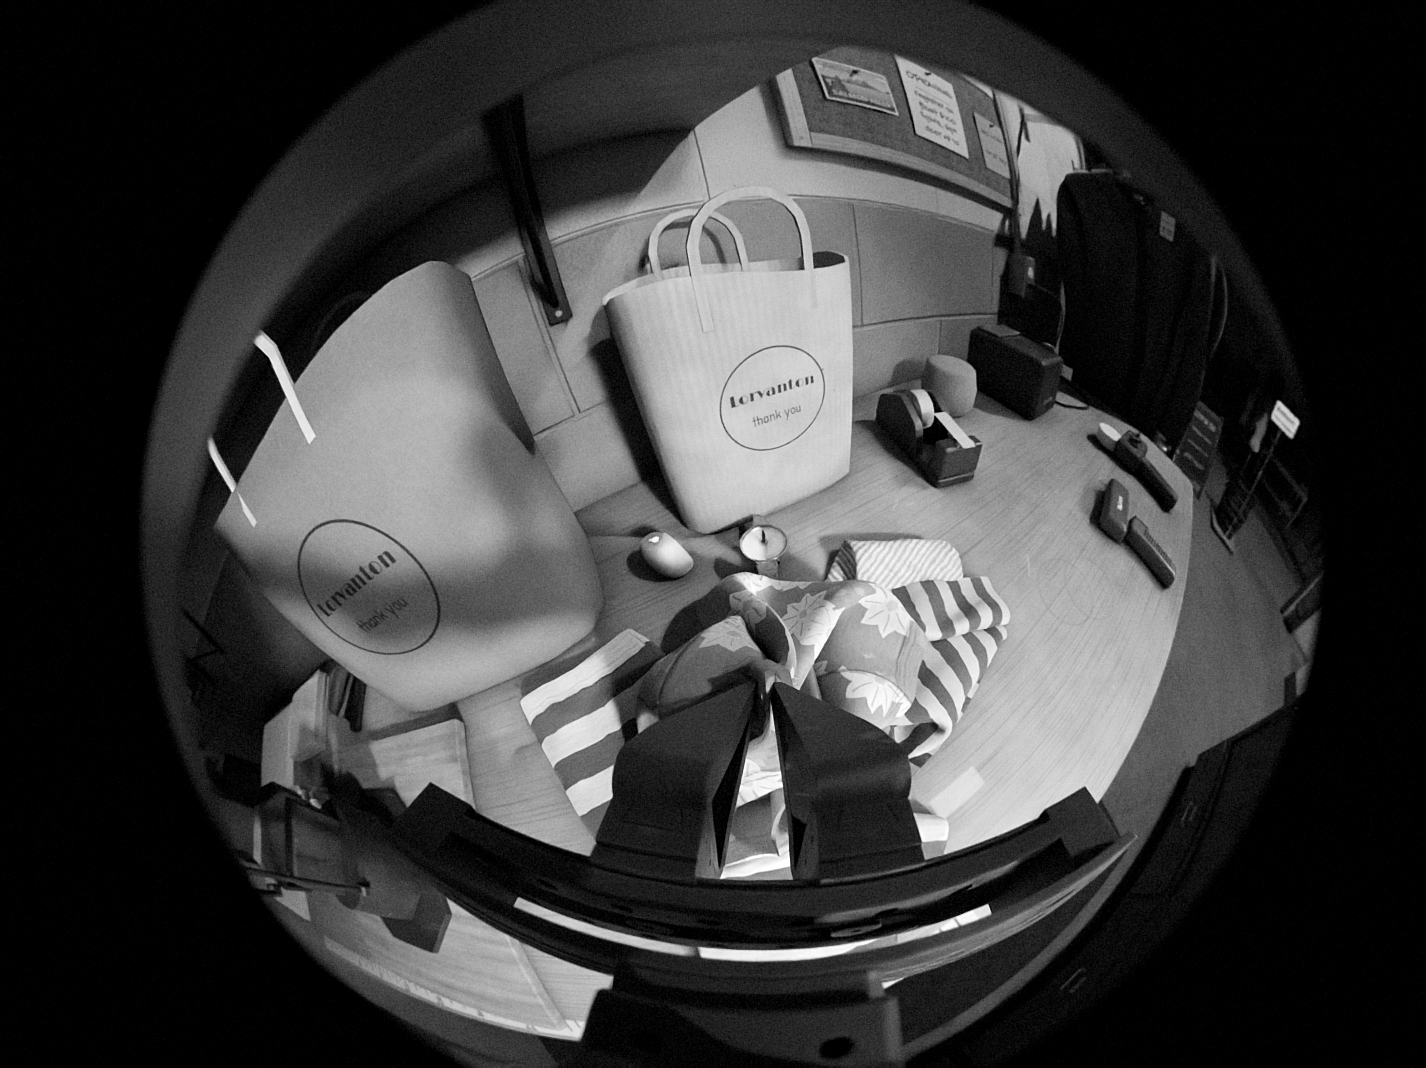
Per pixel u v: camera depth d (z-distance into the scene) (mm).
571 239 248
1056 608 248
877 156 247
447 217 157
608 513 439
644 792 58
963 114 159
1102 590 239
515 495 221
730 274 211
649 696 164
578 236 249
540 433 373
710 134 203
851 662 218
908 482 392
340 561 143
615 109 108
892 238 366
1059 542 293
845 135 220
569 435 392
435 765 218
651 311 215
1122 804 393
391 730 255
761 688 121
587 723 252
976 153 233
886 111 181
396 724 262
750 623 215
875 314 451
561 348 324
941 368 431
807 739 73
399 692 234
